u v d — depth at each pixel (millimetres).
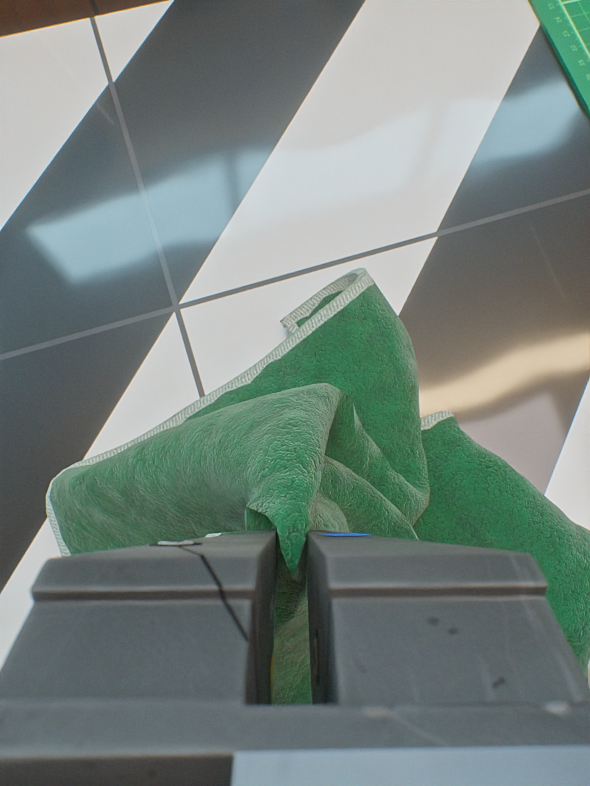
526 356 268
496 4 321
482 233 284
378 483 221
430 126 299
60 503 226
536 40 316
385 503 210
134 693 55
